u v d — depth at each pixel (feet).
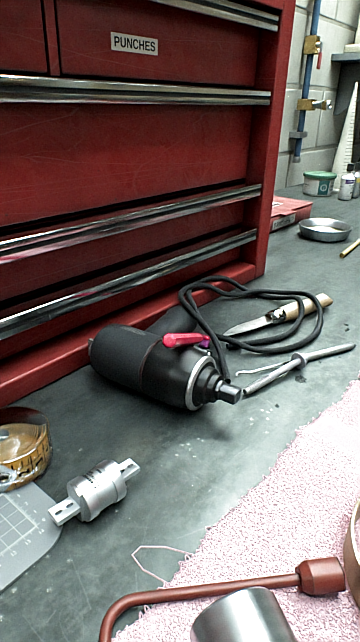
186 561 0.868
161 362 1.243
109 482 0.952
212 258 2.089
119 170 1.482
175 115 1.607
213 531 0.924
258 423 1.261
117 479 0.960
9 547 0.888
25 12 1.094
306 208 3.392
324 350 1.594
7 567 0.850
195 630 0.626
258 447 1.173
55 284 1.452
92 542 0.912
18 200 1.233
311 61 4.439
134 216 1.483
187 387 1.203
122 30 1.324
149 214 1.536
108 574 0.852
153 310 1.733
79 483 0.930
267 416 1.290
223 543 0.899
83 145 1.343
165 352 1.260
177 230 1.820
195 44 1.575
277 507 0.987
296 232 3.124
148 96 1.376
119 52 1.340
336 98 5.357
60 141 1.278
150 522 0.958
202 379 1.219
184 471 1.092
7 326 1.236
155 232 1.719
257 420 1.272
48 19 1.143
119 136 1.438
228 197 1.888
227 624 0.598
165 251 1.792
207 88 1.568
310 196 4.338
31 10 1.103
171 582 0.829
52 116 1.235
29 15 1.103
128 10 1.319
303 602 0.803
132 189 1.555
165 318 1.597
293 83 4.515
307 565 0.807
